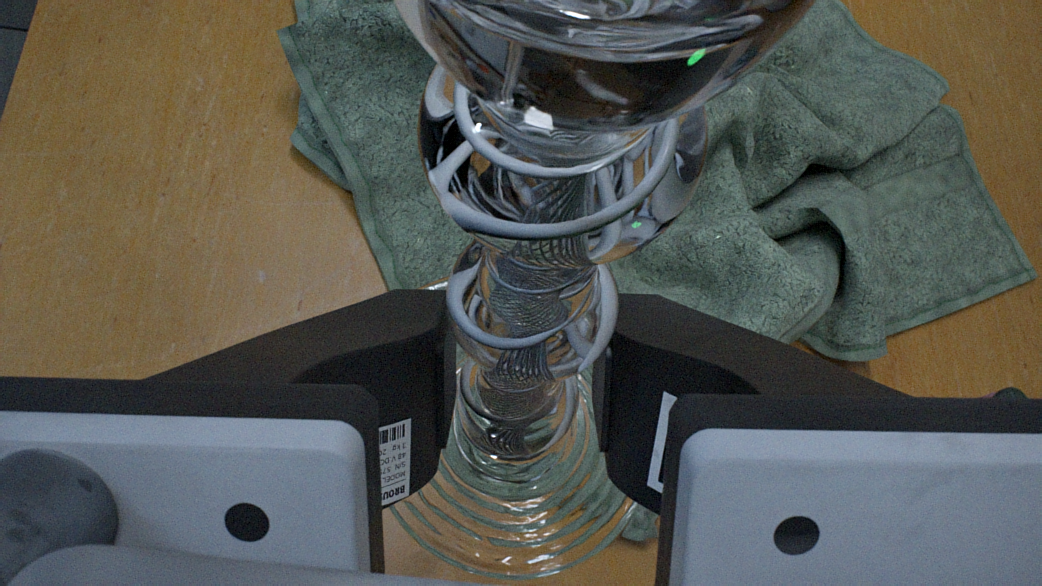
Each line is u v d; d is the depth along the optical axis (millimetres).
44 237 372
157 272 377
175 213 389
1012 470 53
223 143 407
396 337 105
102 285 370
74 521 51
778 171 425
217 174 400
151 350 364
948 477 54
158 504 55
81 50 409
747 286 389
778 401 62
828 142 419
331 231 402
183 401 60
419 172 413
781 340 385
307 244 397
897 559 55
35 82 397
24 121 389
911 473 53
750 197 431
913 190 483
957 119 491
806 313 390
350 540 56
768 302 380
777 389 89
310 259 395
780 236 432
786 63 479
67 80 401
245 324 377
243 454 54
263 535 56
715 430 57
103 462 54
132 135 398
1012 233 488
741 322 384
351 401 61
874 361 440
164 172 395
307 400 61
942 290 459
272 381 90
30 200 376
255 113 416
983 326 464
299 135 405
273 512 55
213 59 422
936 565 56
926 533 55
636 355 106
